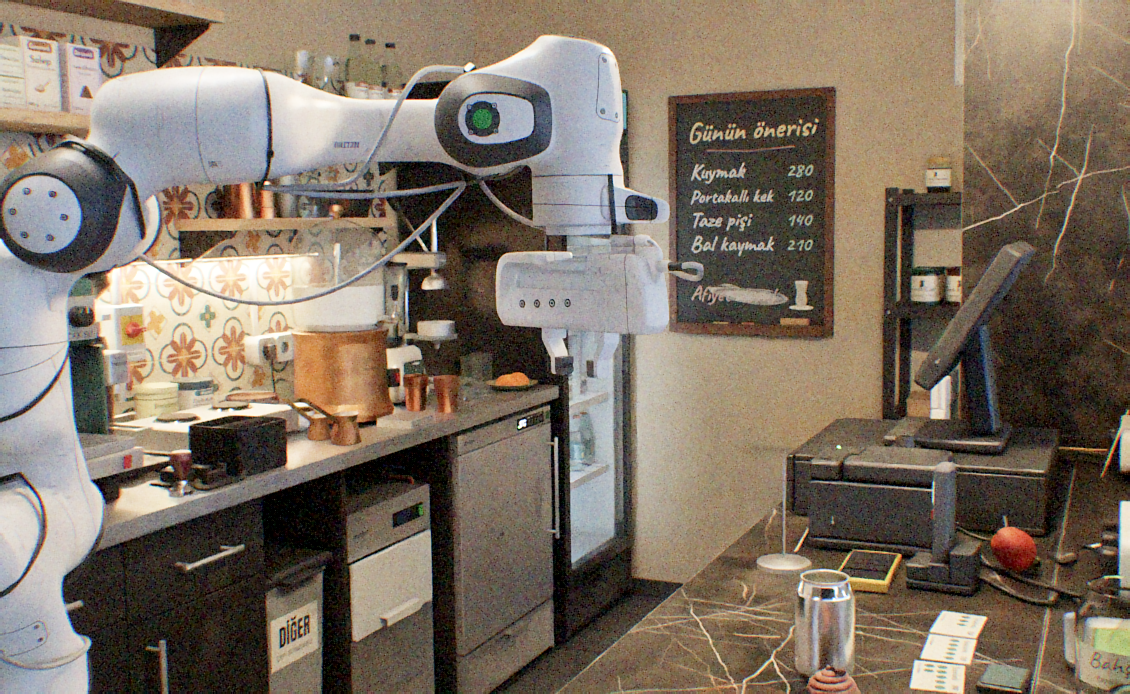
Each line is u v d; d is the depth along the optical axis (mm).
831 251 4157
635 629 1533
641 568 4598
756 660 1421
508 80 1112
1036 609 1589
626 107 4390
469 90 1104
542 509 3877
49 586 1132
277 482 2615
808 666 1350
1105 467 2369
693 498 4482
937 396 2483
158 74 1118
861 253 4137
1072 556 1830
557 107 1117
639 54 4395
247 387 3503
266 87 1113
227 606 2510
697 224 4356
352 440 2930
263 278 3554
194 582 2417
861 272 4143
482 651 3552
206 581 2449
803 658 1354
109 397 2630
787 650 1452
